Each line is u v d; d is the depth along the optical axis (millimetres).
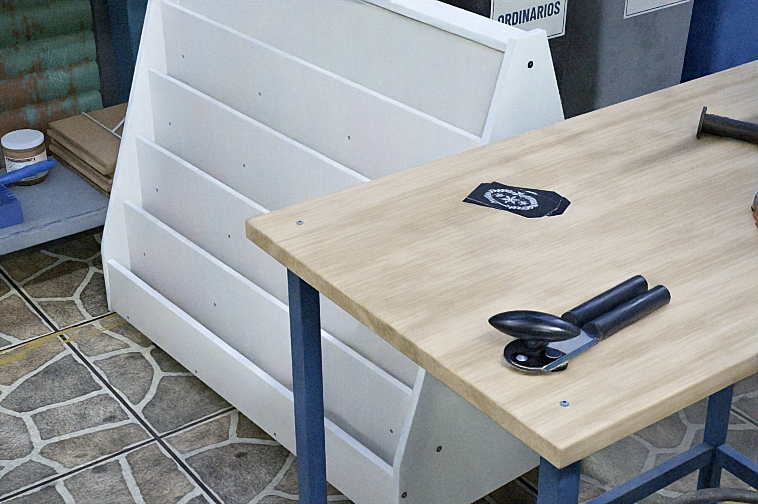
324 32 2099
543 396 1046
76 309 2738
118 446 2314
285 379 2221
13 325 2683
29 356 2578
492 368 1083
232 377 2265
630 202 1355
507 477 2105
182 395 2452
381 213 1339
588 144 1489
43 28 2894
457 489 2029
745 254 1253
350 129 2053
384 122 1976
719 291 1191
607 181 1401
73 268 2896
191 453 2294
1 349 2603
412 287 1204
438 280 1215
